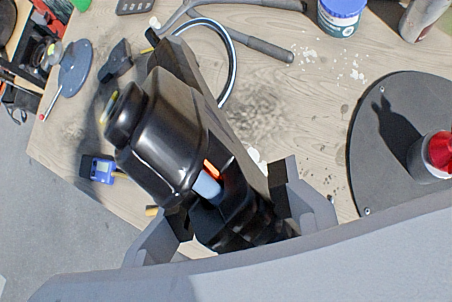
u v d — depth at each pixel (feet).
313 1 1.795
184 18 2.140
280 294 0.198
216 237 0.331
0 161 7.377
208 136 0.320
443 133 1.088
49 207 6.115
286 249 0.228
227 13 2.008
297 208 0.324
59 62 2.273
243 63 1.868
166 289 0.245
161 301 0.236
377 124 1.458
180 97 0.309
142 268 0.282
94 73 2.390
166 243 0.389
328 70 1.659
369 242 0.193
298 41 1.769
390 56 1.534
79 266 5.402
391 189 1.359
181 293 0.235
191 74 0.448
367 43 1.604
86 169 2.044
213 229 0.334
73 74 2.395
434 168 1.127
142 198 1.911
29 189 6.566
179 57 0.476
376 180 1.400
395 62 1.516
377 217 0.207
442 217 0.175
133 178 0.267
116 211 1.967
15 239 6.373
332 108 1.603
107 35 2.448
